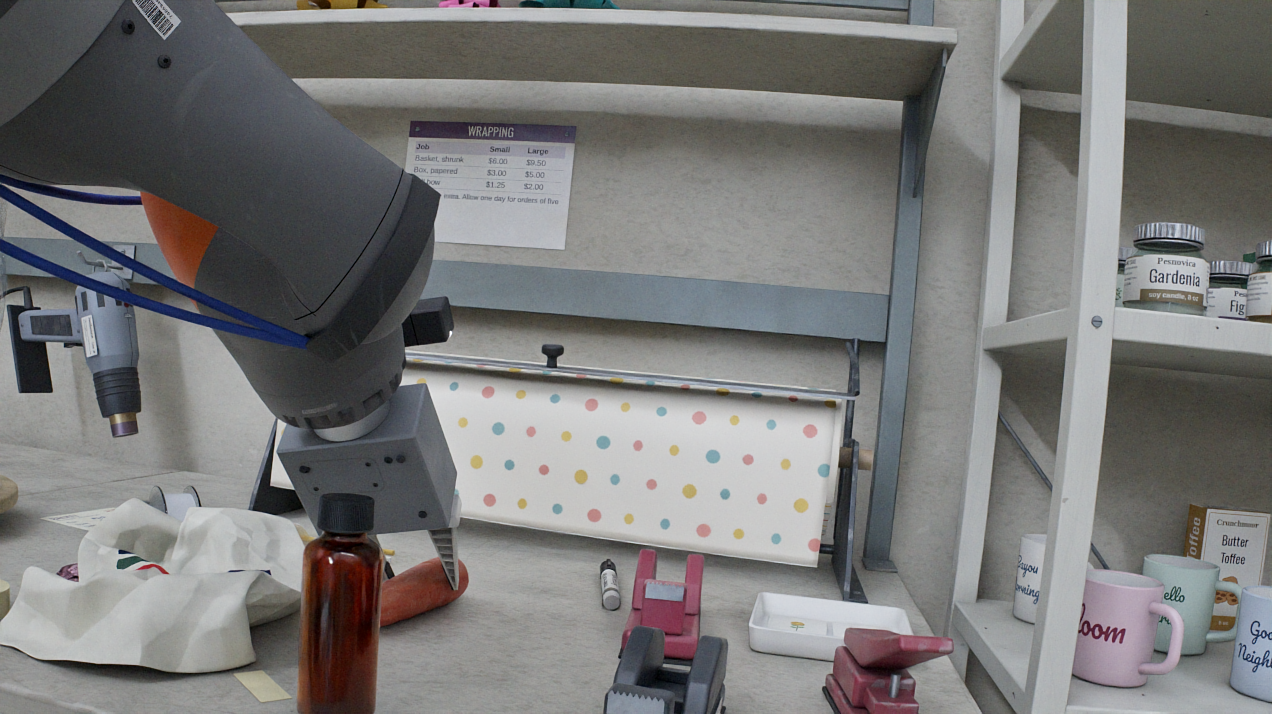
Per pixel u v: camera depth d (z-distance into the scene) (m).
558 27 0.975
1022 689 0.762
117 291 0.410
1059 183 1.119
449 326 0.656
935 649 0.475
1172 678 0.802
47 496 0.974
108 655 0.494
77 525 0.856
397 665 0.589
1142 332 0.707
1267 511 1.080
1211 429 1.091
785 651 0.687
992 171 1.081
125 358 1.188
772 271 1.176
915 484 1.151
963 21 1.135
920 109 1.067
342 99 1.264
